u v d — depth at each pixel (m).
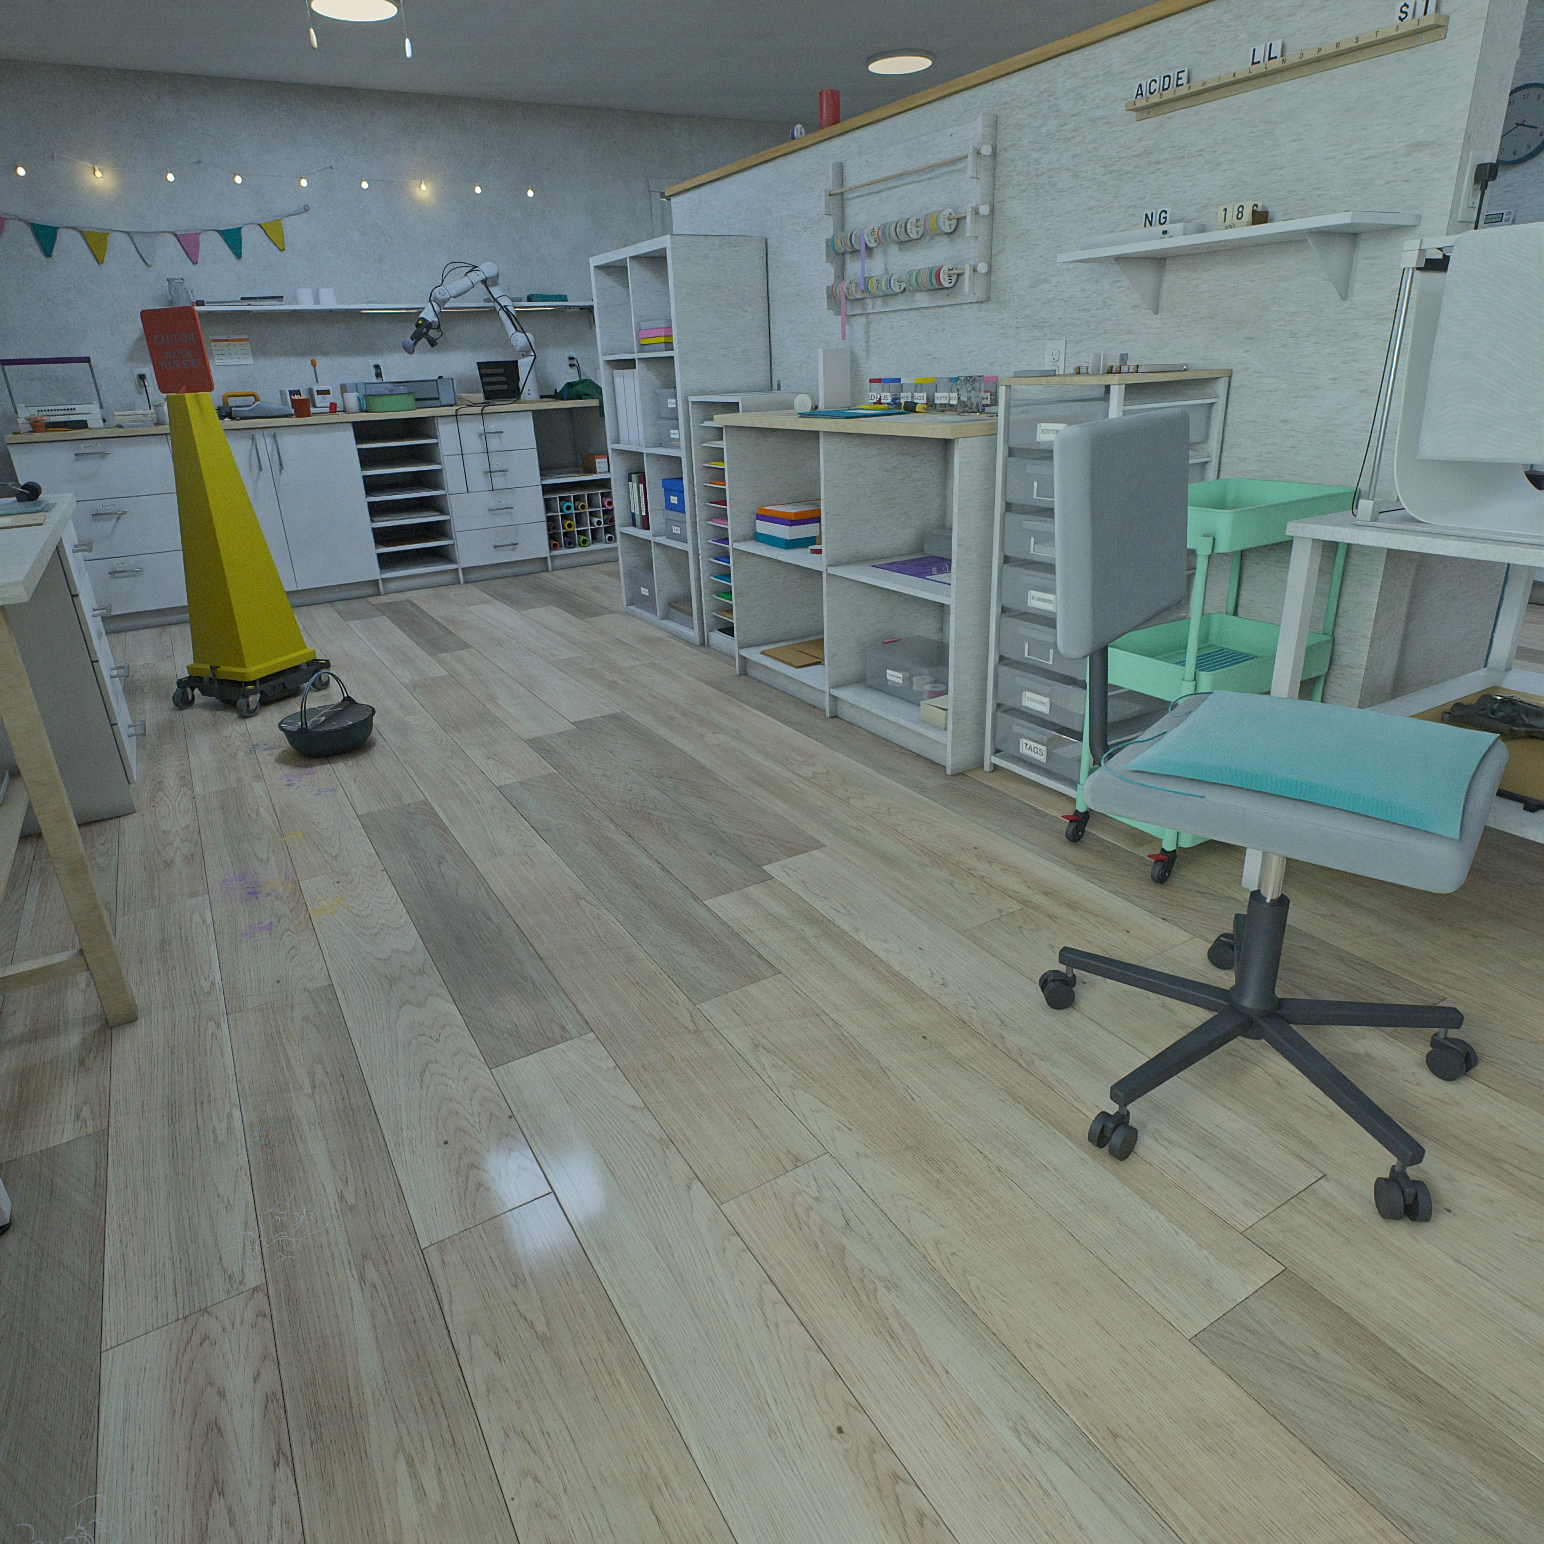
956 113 2.776
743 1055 1.651
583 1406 1.104
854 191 3.196
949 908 2.062
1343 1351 1.126
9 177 4.556
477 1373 1.146
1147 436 1.378
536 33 4.415
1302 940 1.896
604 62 4.879
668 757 2.920
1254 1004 1.501
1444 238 1.545
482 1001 1.825
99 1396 1.141
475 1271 1.277
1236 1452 1.029
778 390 3.839
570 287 5.940
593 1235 1.322
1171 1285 1.215
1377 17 1.852
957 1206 1.341
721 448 3.809
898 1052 1.642
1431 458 1.624
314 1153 1.484
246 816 2.652
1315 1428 1.048
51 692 2.529
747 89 5.481
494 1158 1.459
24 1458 1.077
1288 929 1.934
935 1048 1.648
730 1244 1.299
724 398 3.471
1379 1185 1.301
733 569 3.510
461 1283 1.261
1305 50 1.929
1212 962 1.827
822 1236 1.304
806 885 2.175
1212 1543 0.952
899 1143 1.452
